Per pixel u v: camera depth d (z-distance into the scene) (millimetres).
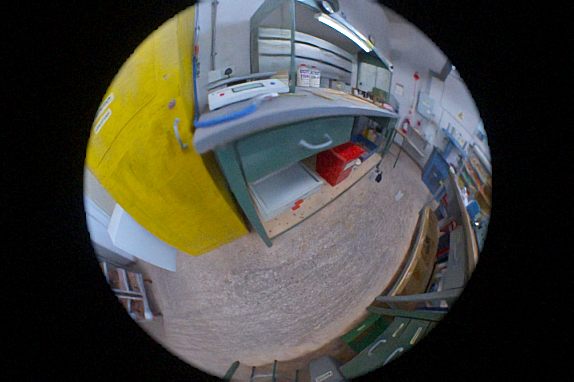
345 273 695
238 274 703
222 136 180
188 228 487
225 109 271
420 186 1232
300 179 950
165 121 170
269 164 336
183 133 247
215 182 483
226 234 734
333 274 706
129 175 113
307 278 704
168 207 339
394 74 869
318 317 447
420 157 1449
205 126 182
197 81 366
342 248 841
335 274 703
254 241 899
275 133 279
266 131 269
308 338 277
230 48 287
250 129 203
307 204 890
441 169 712
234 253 818
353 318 360
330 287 633
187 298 381
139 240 238
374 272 637
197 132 178
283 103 254
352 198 1151
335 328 323
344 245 856
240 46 308
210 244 702
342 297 551
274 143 298
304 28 223
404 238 765
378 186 1247
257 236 928
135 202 167
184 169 323
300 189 881
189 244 561
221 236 716
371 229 917
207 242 666
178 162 290
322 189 975
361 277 640
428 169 1084
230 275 686
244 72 517
